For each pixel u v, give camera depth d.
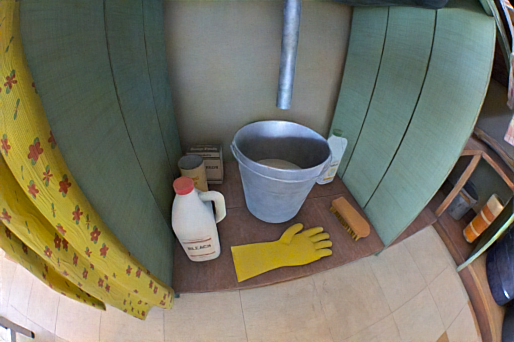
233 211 0.605
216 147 0.631
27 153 0.062
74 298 0.195
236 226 0.559
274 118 0.748
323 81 0.662
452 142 0.246
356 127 0.609
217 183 0.701
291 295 0.453
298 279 0.491
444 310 0.291
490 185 0.442
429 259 0.476
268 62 0.588
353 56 0.530
